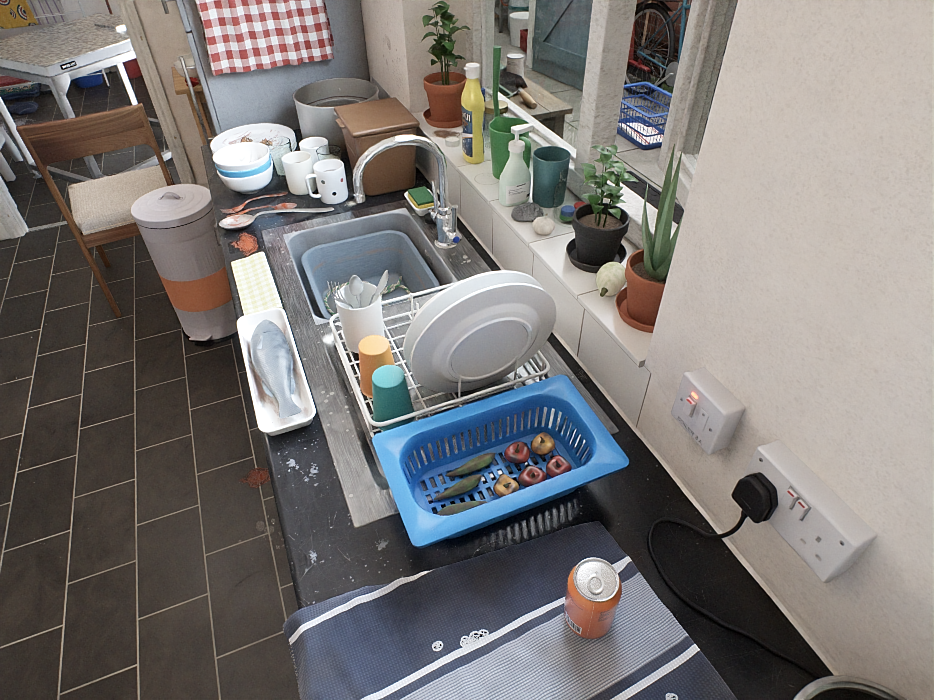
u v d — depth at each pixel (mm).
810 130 565
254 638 1660
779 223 629
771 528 775
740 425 776
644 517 902
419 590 816
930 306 506
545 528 891
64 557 1850
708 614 786
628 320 990
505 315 938
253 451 2151
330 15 1880
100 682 1578
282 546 1870
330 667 747
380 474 976
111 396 2366
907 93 475
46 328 2691
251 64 1830
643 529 887
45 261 3103
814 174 574
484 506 818
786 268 637
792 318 648
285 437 1029
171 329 2671
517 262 1306
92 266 2564
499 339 981
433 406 999
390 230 1600
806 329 635
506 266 1372
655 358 916
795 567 753
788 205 612
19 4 4654
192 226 2250
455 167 1474
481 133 1430
